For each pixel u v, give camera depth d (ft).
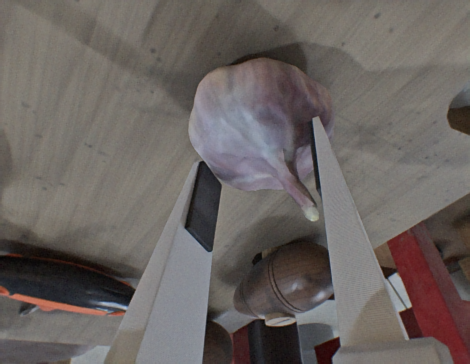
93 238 0.746
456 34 0.432
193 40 0.415
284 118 0.363
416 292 1.625
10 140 0.517
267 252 0.888
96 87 0.456
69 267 0.783
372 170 0.629
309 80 0.401
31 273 0.728
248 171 0.403
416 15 0.410
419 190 0.687
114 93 0.465
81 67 0.432
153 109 0.490
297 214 0.725
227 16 0.395
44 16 0.382
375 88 0.488
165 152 0.558
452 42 0.440
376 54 0.446
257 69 0.371
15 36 0.397
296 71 0.389
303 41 0.425
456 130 0.563
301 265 0.726
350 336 0.185
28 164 0.559
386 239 0.837
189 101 0.484
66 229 0.713
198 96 0.395
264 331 3.566
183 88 0.466
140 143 0.539
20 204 0.638
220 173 0.430
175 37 0.411
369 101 0.505
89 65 0.431
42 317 1.092
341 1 0.391
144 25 0.397
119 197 0.641
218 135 0.386
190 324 0.311
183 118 0.506
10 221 0.678
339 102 0.503
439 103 0.517
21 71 0.431
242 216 0.718
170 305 0.294
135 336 0.259
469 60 0.462
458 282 4.875
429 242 1.758
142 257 0.827
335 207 0.258
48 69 0.432
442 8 0.405
